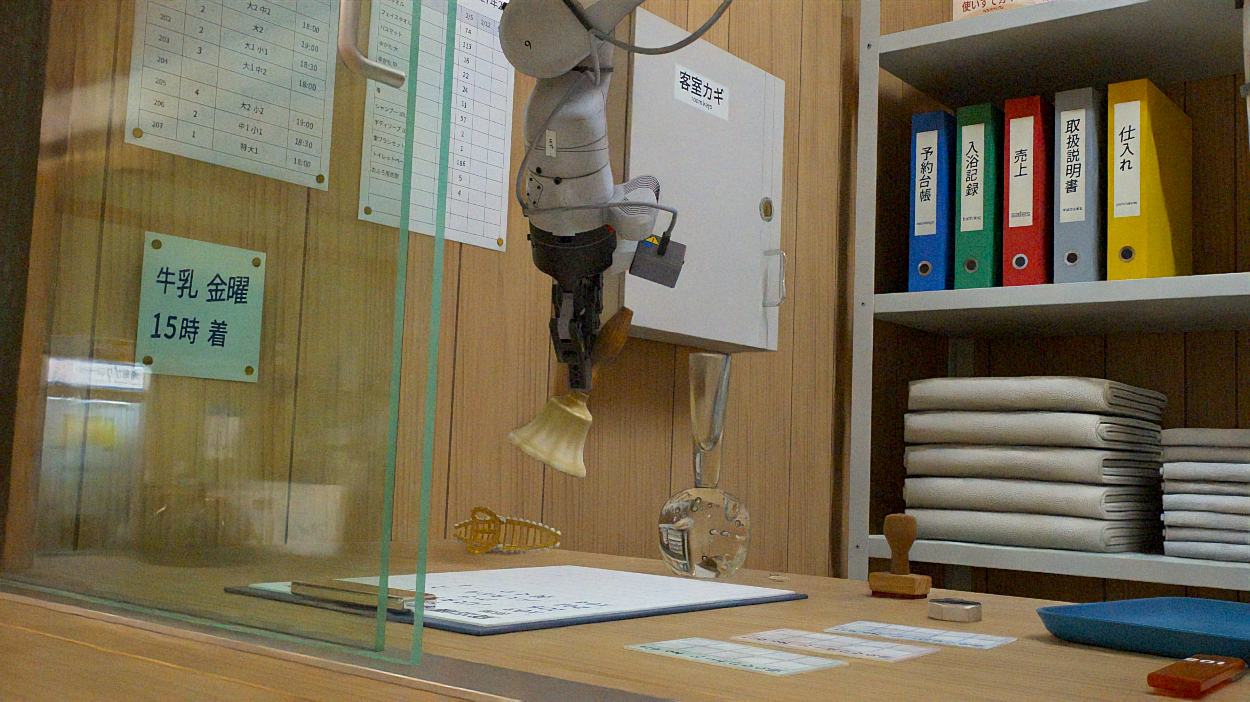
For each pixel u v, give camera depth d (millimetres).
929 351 2254
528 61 932
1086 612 726
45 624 591
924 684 522
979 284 1906
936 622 742
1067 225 1829
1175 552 1700
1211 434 1682
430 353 495
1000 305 1797
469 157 1341
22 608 643
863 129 1965
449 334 1313
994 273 1919
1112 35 1844
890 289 2137
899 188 2175
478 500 1340
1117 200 1787
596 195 1015
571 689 456
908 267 2195
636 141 1440
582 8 905
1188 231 1936
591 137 988
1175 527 1708
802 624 706
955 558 1802
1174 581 1612
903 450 2159
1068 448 1766
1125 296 1687
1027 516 1785
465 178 1335
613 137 1449
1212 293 1618
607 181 1022
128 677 466
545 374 1431
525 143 1008
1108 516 1739
